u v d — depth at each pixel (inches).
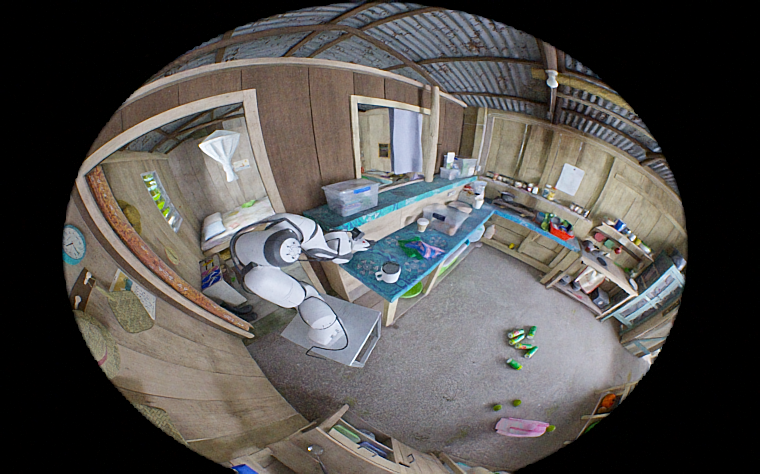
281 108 22.43
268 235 14.47
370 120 100.73
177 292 27.36
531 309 61.07
